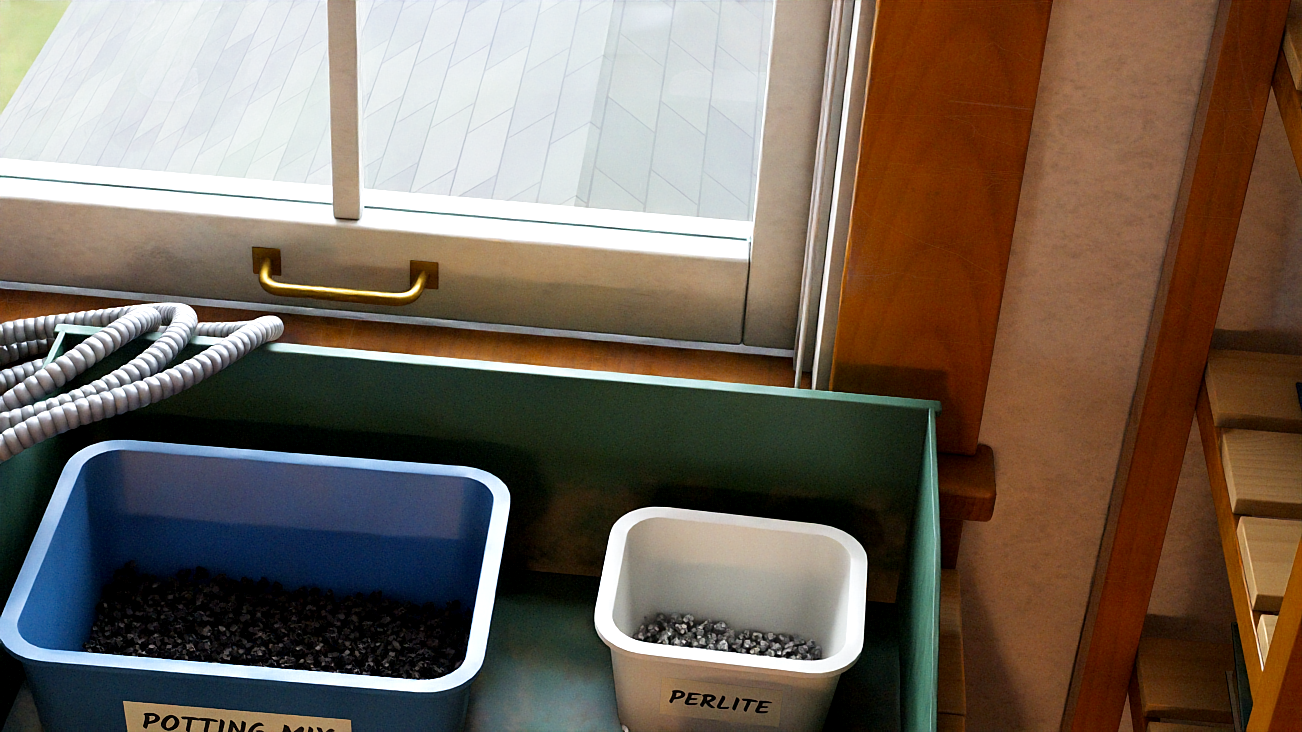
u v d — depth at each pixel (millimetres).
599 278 1448
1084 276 1333
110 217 1448
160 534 1327
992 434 1402
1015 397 1385
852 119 1285
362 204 1445
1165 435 1332
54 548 1238
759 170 1396
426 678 1288
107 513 1314
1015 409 1390
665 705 1251
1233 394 1279
